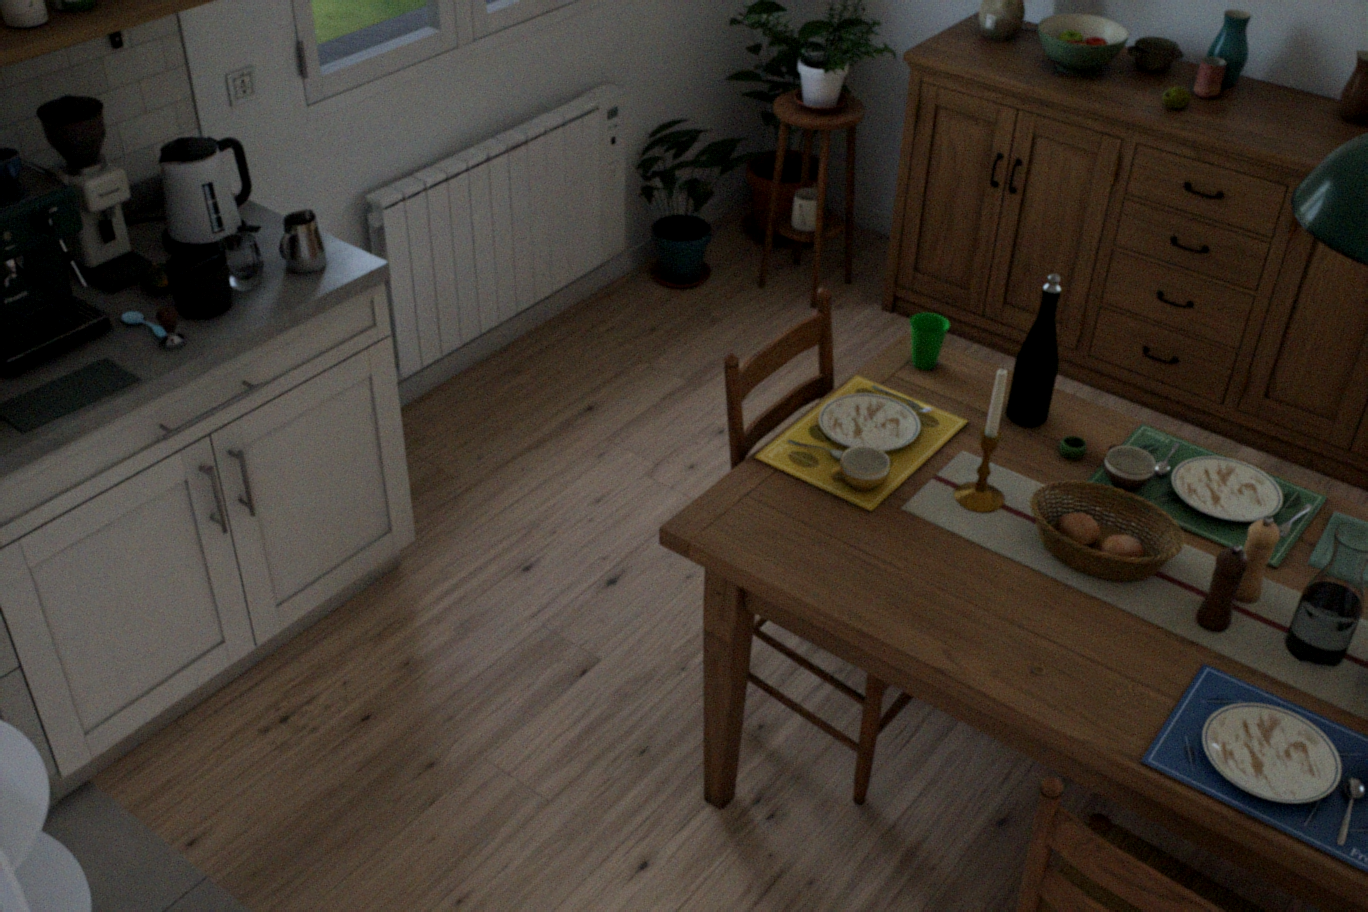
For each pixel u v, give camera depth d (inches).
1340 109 152.79
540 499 154.11
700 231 190.05
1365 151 76.45
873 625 96.06
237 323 113.41
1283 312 153.56
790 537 103.31
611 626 138.47
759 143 209.21
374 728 127.40
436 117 154.47
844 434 112.94
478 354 175.16
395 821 119.18
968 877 115.71
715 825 119.45
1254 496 107.48
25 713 110.21
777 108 176.08
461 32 152.56
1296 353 154.91
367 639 136.42
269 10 131.97
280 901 112.70
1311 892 86.12
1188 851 118.18
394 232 150.04
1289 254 150.15
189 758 124.24
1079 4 171.05
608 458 160.25
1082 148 159.32
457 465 158.71
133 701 119.20
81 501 106.71
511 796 121.52
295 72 137.07
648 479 157.29
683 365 175.86
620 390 171.21
